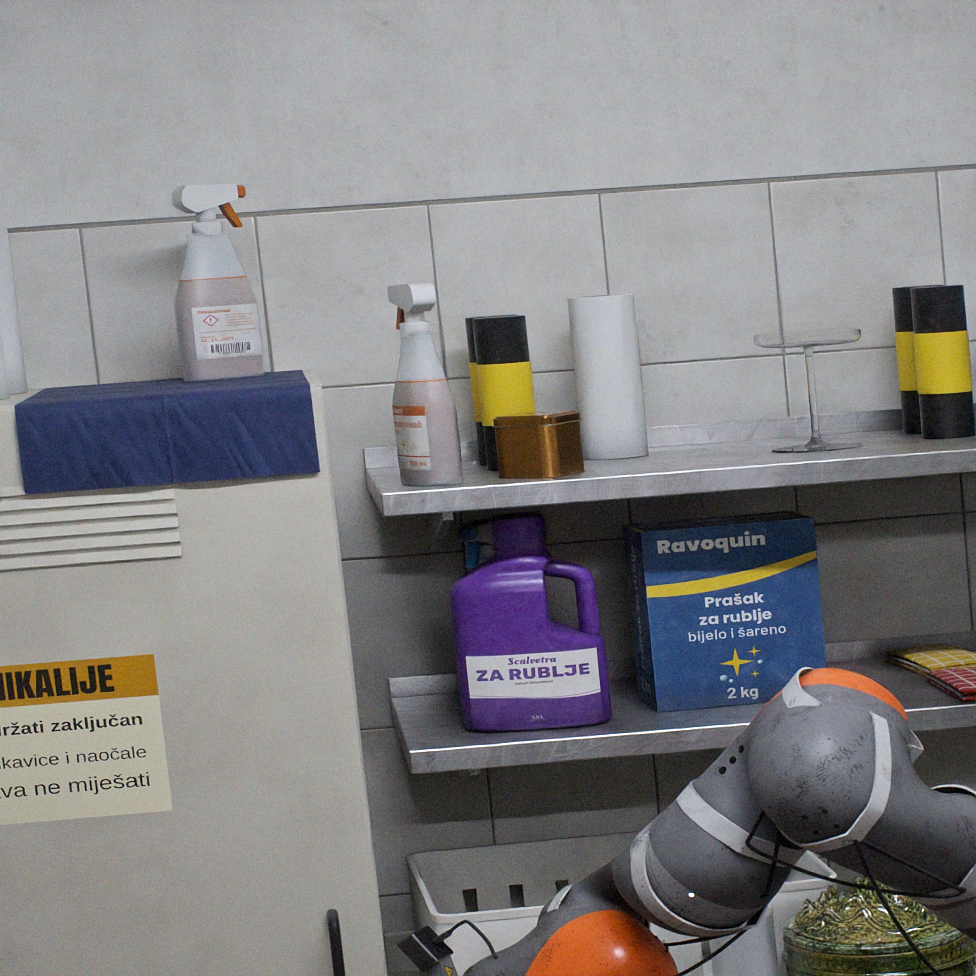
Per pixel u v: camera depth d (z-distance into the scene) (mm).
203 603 2691
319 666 2710
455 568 3170
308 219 3103
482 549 3032
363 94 3091
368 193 3105
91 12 3051
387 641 3173
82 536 2672
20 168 3066
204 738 2709
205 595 2691
